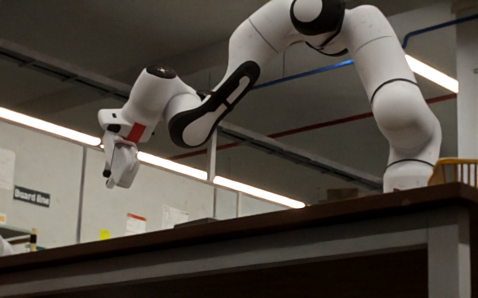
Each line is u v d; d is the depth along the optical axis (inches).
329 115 322.68
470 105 221.17
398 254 76.26
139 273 78.44
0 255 94.77
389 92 91.08
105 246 79.46
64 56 284.65
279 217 68.98
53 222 236.66
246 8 251.25
